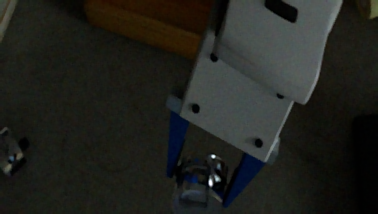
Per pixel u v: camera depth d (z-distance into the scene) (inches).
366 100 32.91
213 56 17.46
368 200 30.58
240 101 18.08
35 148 32.66
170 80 33.41
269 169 32.12
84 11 34.51
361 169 31.09
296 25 14.92
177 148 20.80
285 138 32.50
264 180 31.99
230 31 14.46
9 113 33.16
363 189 30.77
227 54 14.66
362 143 31.30
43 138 32.78
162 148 32.52
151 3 34.06
